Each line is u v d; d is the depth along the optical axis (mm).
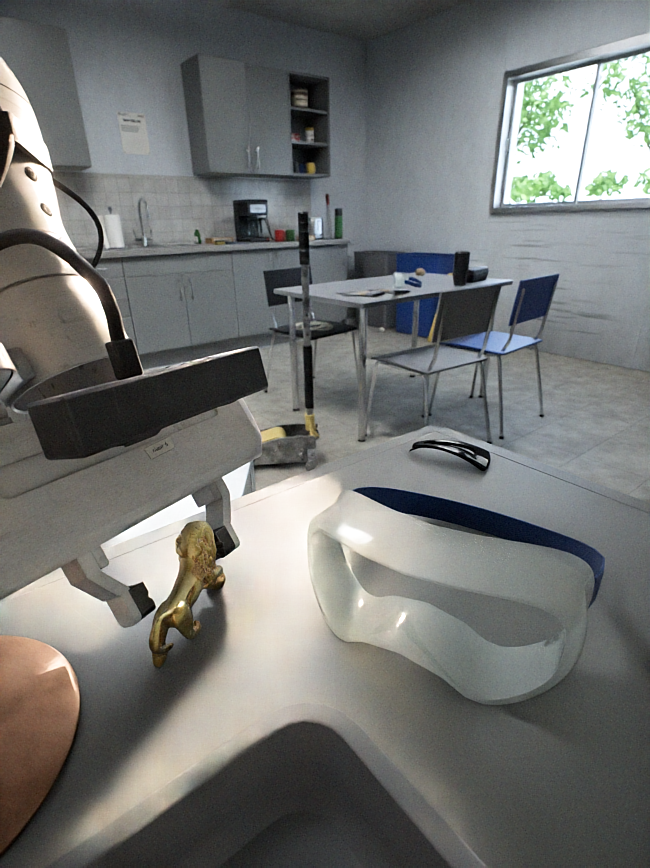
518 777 210
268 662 267
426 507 385
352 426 2771
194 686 254
